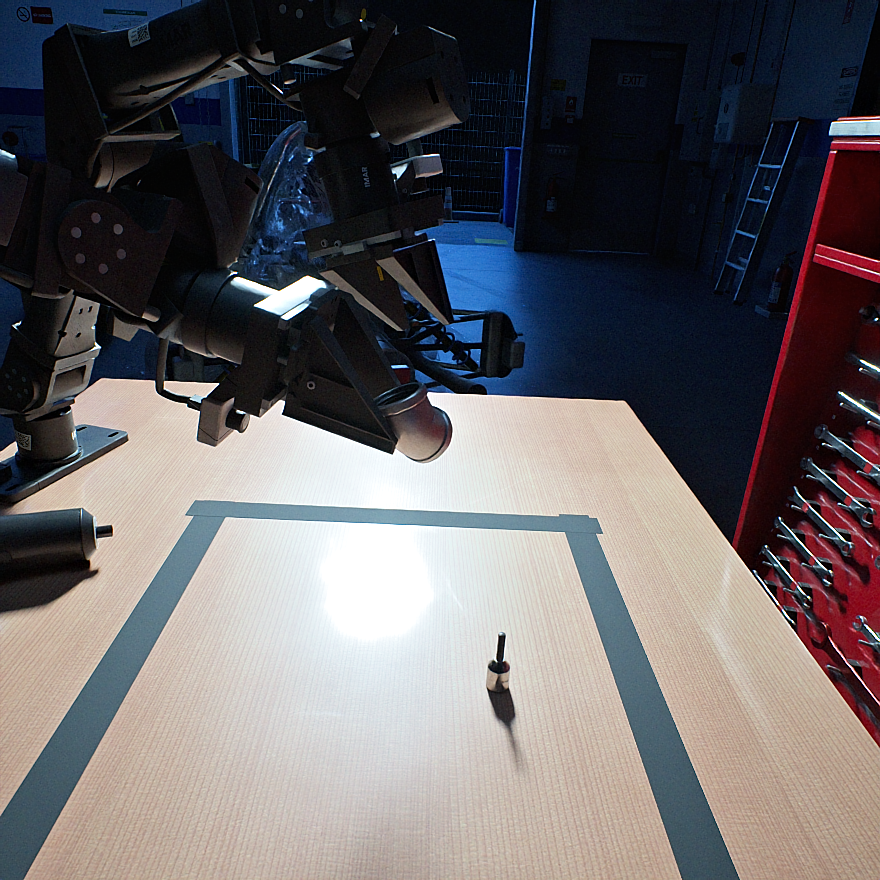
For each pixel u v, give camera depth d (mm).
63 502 744
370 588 630
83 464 823
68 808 414
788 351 1075
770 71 5637
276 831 407
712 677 545
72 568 636
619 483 852
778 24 5538
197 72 566
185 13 544
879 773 468
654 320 4841
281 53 515
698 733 492
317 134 533
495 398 1111
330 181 551
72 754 450
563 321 4680
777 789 452
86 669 520
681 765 465
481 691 519
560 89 7045
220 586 622
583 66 6966
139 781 434
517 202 7549
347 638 566
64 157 611
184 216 444
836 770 468
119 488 778
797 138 4983
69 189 383
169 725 475
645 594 642
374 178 546
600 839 413
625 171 7490
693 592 649
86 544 626
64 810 413
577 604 623
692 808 435
